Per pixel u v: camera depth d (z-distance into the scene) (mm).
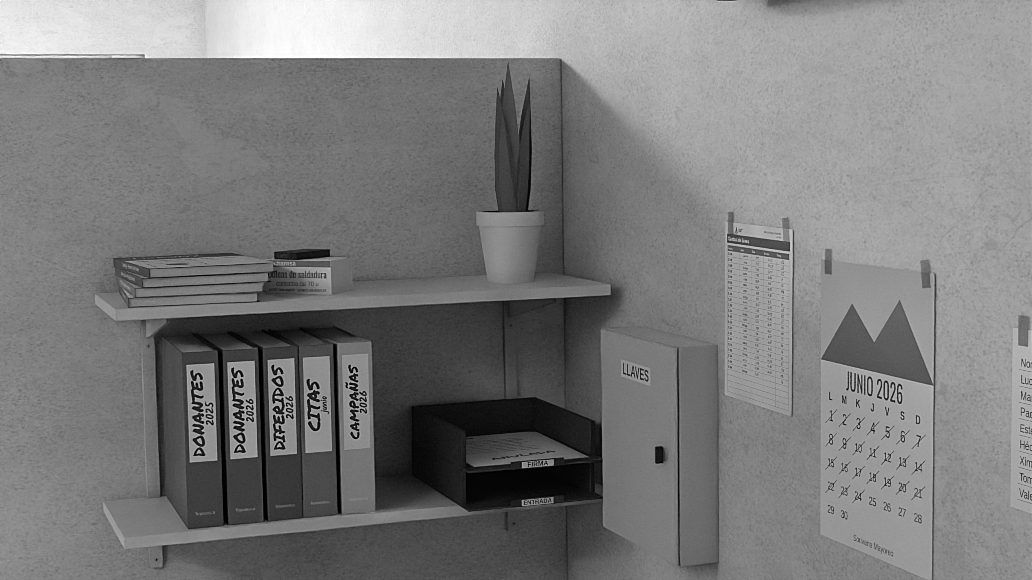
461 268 3248
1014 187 1970
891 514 2249
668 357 2703
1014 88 1961
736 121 2613
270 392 2845
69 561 3035
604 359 2951
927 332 2149
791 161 2458
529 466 2944
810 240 2418
